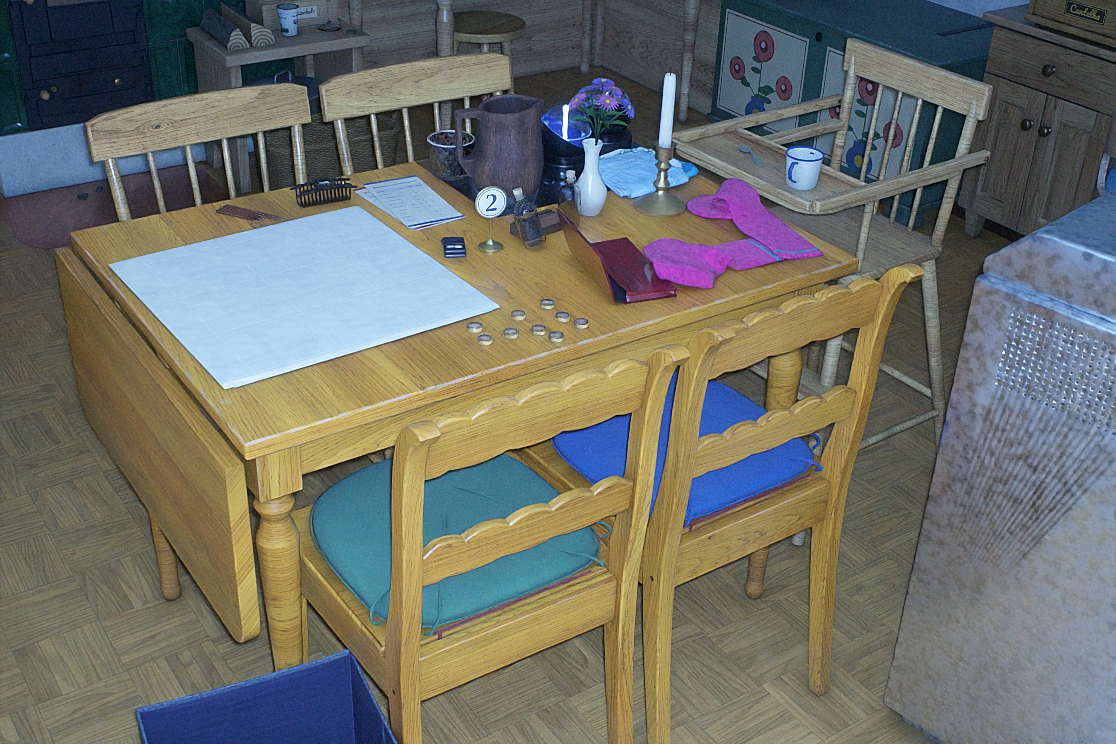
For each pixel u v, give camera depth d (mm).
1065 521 1943
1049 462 1929
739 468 2159
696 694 2402
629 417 2283
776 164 2574
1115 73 3574
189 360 1872
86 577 2624
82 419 3112
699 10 4803
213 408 1772
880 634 2559
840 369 3435
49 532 2743
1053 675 2052
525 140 2305
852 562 2747
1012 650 2093
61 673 2393
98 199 4200
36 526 2758
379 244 2208
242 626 1830
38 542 2713
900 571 2727
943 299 3801
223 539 1789
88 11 4066
